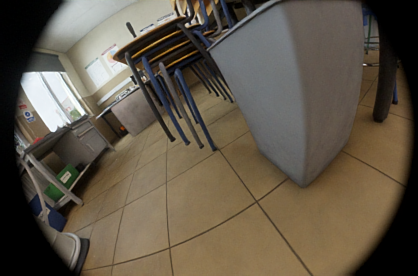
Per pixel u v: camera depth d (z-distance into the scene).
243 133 0.647
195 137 0.577
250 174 0.430
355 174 0.235
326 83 0.143
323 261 0.143
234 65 0.248
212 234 0.310
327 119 0.183
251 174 0.428
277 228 0.254
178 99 0.496
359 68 0.173
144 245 0.342
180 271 0.241
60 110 1.625
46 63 1.290
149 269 0.260
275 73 0.162
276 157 0.353
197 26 0.463
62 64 1.786
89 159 1.287
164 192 0.546
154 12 2.432
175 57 0.644
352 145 0.296
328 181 0.271
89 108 2.416
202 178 0.521
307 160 0.219
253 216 0.308
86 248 0.366
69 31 1.488
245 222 0.303
